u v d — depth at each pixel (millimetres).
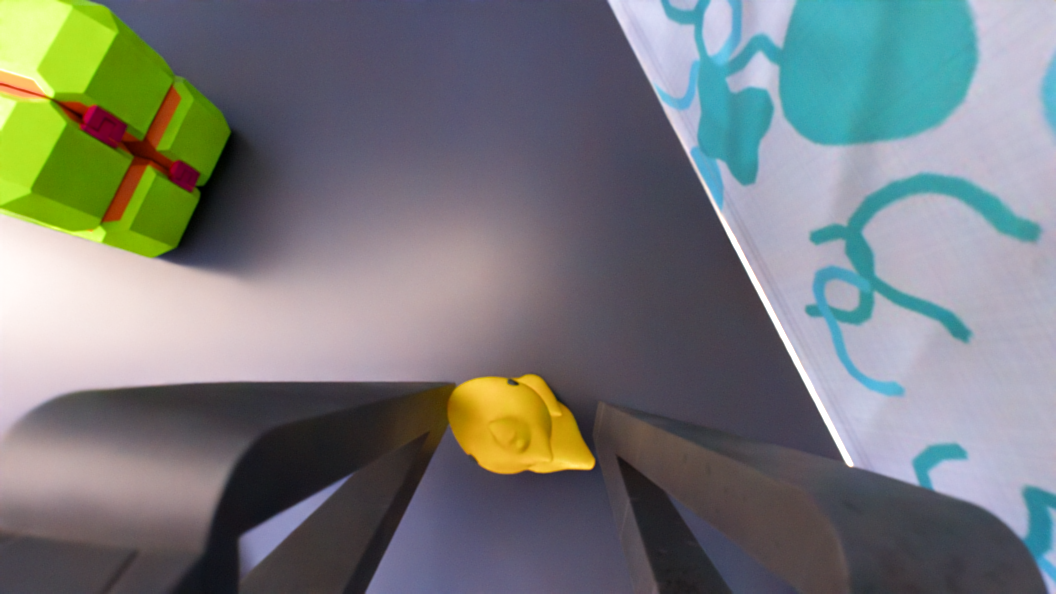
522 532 127
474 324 137
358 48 150
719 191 145
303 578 64
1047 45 61
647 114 154
